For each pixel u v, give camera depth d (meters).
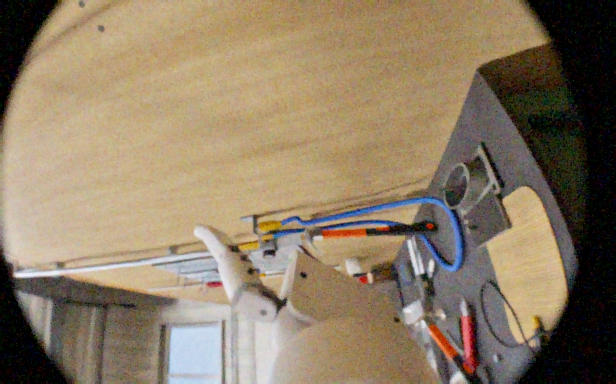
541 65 0.317
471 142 0.380
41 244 0.778
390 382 0.067
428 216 0.666
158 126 0.375
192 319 3.373
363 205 0.700
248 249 0.801
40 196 0.510
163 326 3.486
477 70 0.320
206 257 0.982
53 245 0.791
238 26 0.260
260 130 0.405
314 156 0.479
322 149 0.462
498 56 0.308
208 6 0.238
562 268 0.215
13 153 0.377
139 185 0.512
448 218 0.531
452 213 0.482
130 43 0.259
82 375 2.955
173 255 0.848
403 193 0.656
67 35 0.235
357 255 1.216
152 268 1.123
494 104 0.301
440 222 0.584
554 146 0.313
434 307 0.737
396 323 0.153
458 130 0.415
